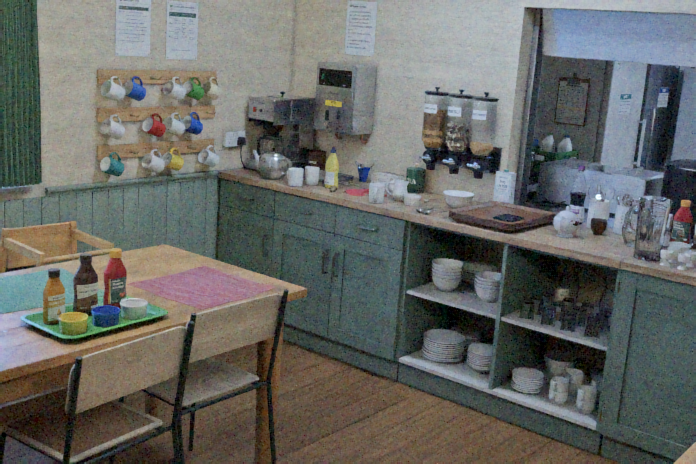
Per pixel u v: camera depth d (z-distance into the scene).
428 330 4.532
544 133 6.210
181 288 3.261
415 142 4.886
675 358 3.530
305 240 4.729
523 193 4.728
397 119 4.943
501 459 3.743
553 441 3.949
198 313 2.878
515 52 4.430
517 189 4.658
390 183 4.538
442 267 4.318
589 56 4.383
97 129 4.387
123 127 4.397
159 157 4.645
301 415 4.030
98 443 2.675
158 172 4.644
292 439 3.788
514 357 4.243
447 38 4.670
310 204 4.662
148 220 4.743
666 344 3.546
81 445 2.655
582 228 4.174
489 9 4.491
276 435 3.815
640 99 6.301
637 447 3.726
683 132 6.682
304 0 5.263
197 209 5.004
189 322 2.751
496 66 4.508
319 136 5.325
